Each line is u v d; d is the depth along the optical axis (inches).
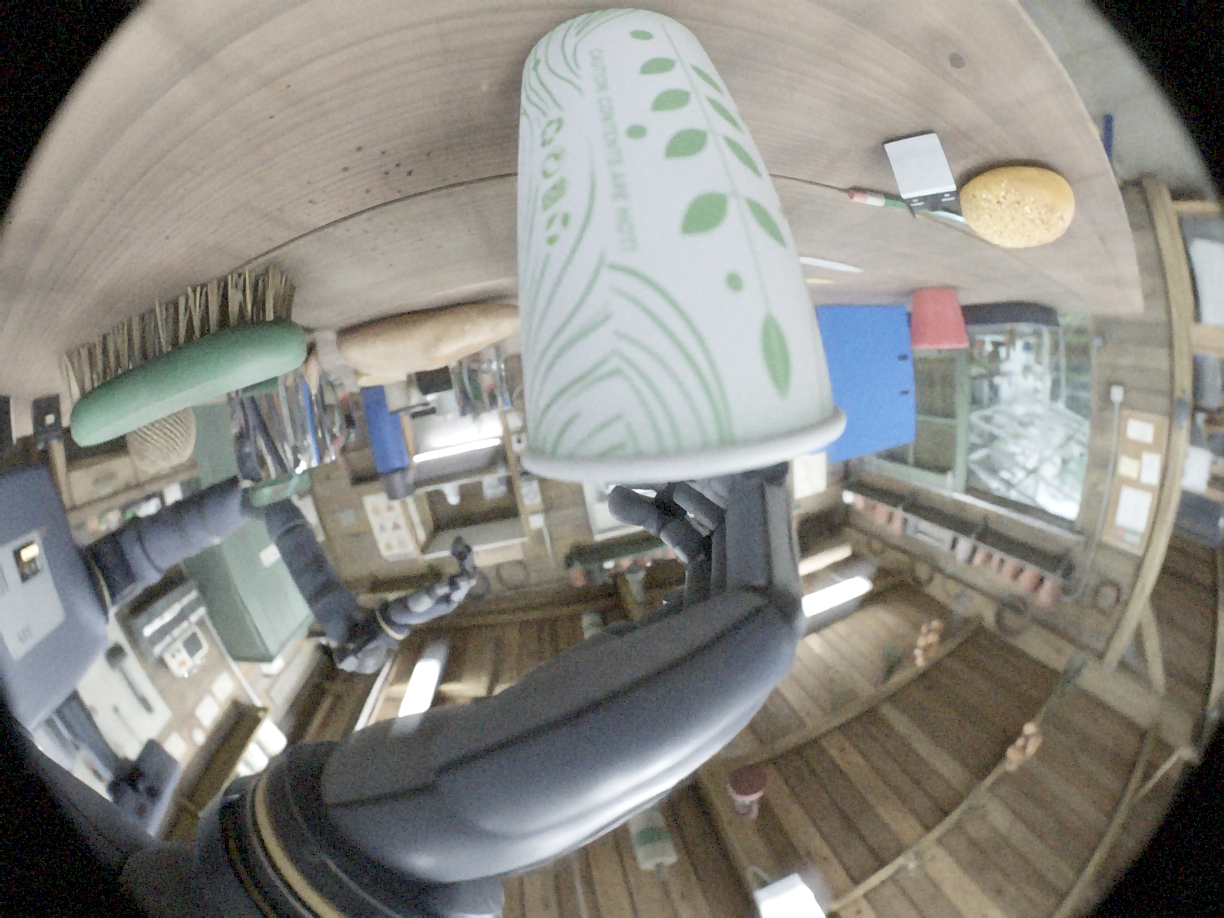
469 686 77.89
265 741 37.75
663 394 2.20
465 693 77.70
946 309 15.78
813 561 107.64
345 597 16.98
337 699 69.63
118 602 6.46
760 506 2.94
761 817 41.84
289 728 50.65
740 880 30.37
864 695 63.14
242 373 4.61
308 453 8.64
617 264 2.15
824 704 64.48
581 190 2.15
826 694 67.20
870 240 9.09
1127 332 20.67
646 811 39.98
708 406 2.17
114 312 2.02
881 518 105.35
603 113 1.97
